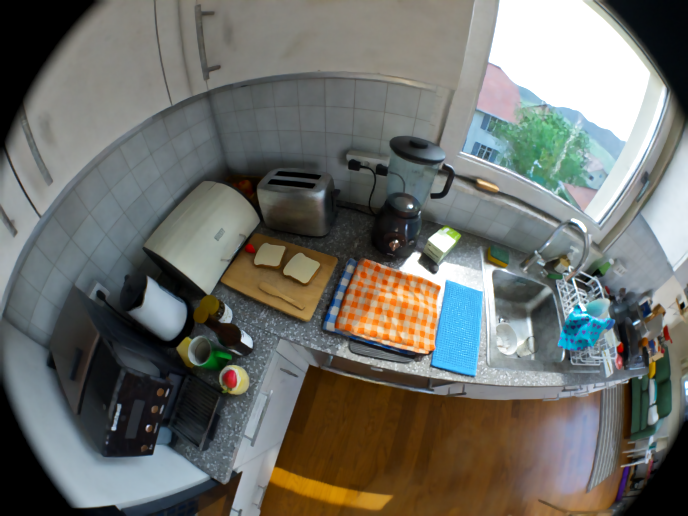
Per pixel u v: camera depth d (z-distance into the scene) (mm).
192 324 520
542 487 532
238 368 445
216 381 444
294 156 757
